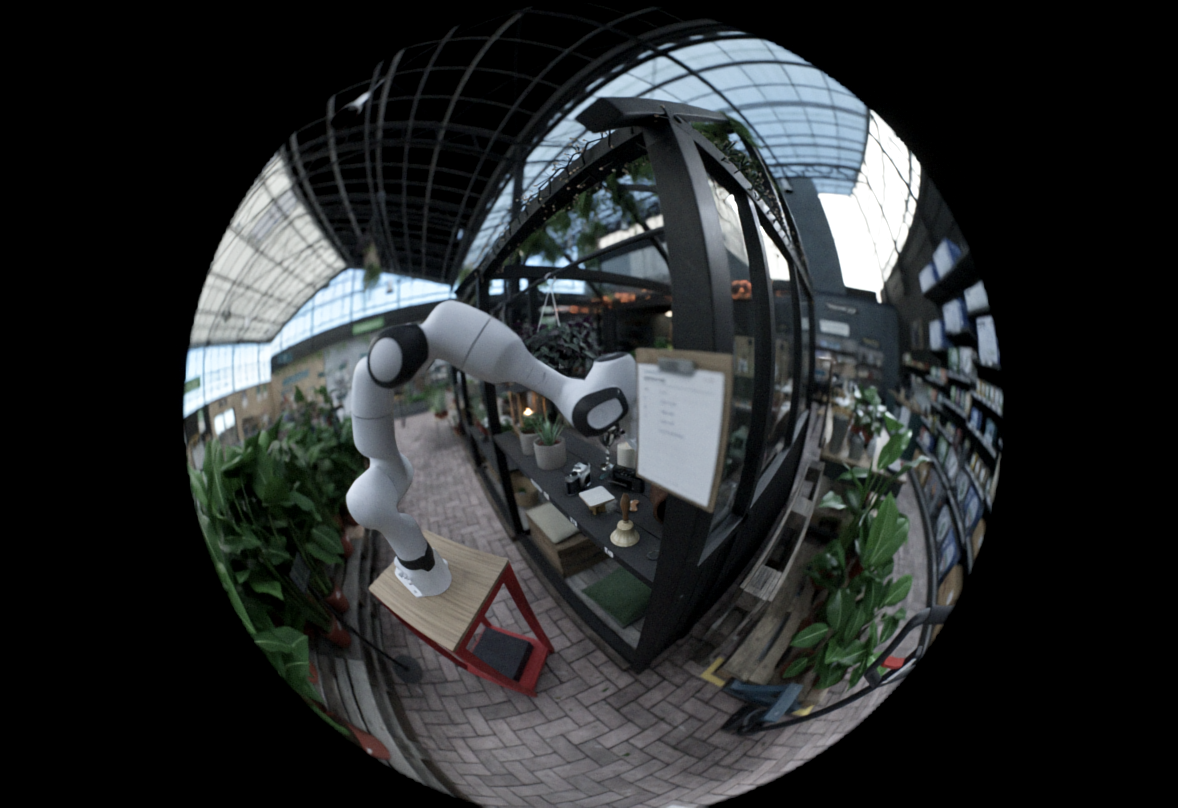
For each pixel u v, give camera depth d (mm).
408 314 9304
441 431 4562
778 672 355
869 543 389
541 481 1002
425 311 9836
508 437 1484
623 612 1001
